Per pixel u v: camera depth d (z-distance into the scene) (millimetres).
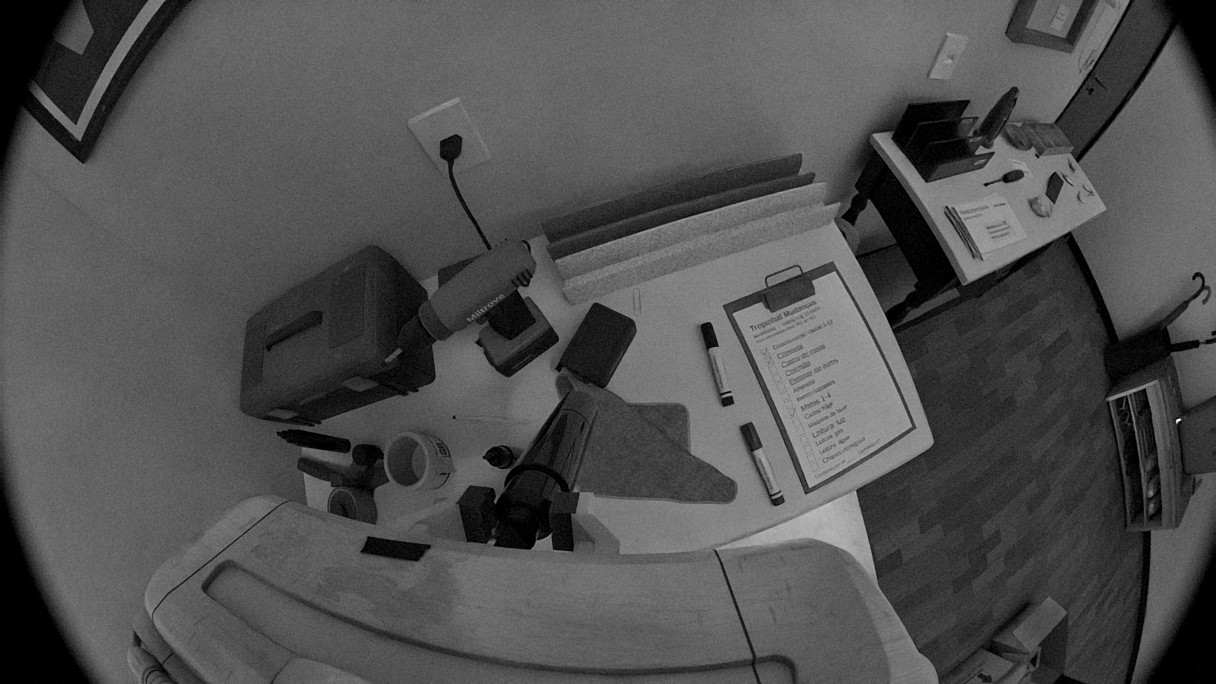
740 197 625
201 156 281
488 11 322
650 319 619
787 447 519
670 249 643
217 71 209
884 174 687
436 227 626
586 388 566
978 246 507
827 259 615
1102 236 924
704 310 613
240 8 168
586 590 75
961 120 526
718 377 557
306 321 481
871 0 360
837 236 628
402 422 612
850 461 494
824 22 406
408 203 551
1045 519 829
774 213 636
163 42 123
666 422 557
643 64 449
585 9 354
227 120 269
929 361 1196
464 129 458
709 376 575
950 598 852
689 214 637
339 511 499
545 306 652
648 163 640
